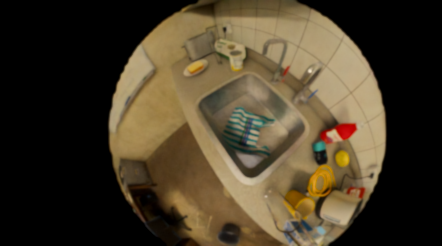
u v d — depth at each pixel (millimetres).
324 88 283
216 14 316
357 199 88
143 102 543
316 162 297
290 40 248
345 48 84
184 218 777
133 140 632
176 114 1058
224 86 440
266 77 460
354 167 264
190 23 298
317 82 295
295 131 446
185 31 348
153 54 303
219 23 413
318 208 231
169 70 567
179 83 454
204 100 425
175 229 685
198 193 1001
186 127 1303
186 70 478
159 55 365
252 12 209
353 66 107
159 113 821
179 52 496
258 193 284
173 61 526
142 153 905
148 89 511
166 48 365
